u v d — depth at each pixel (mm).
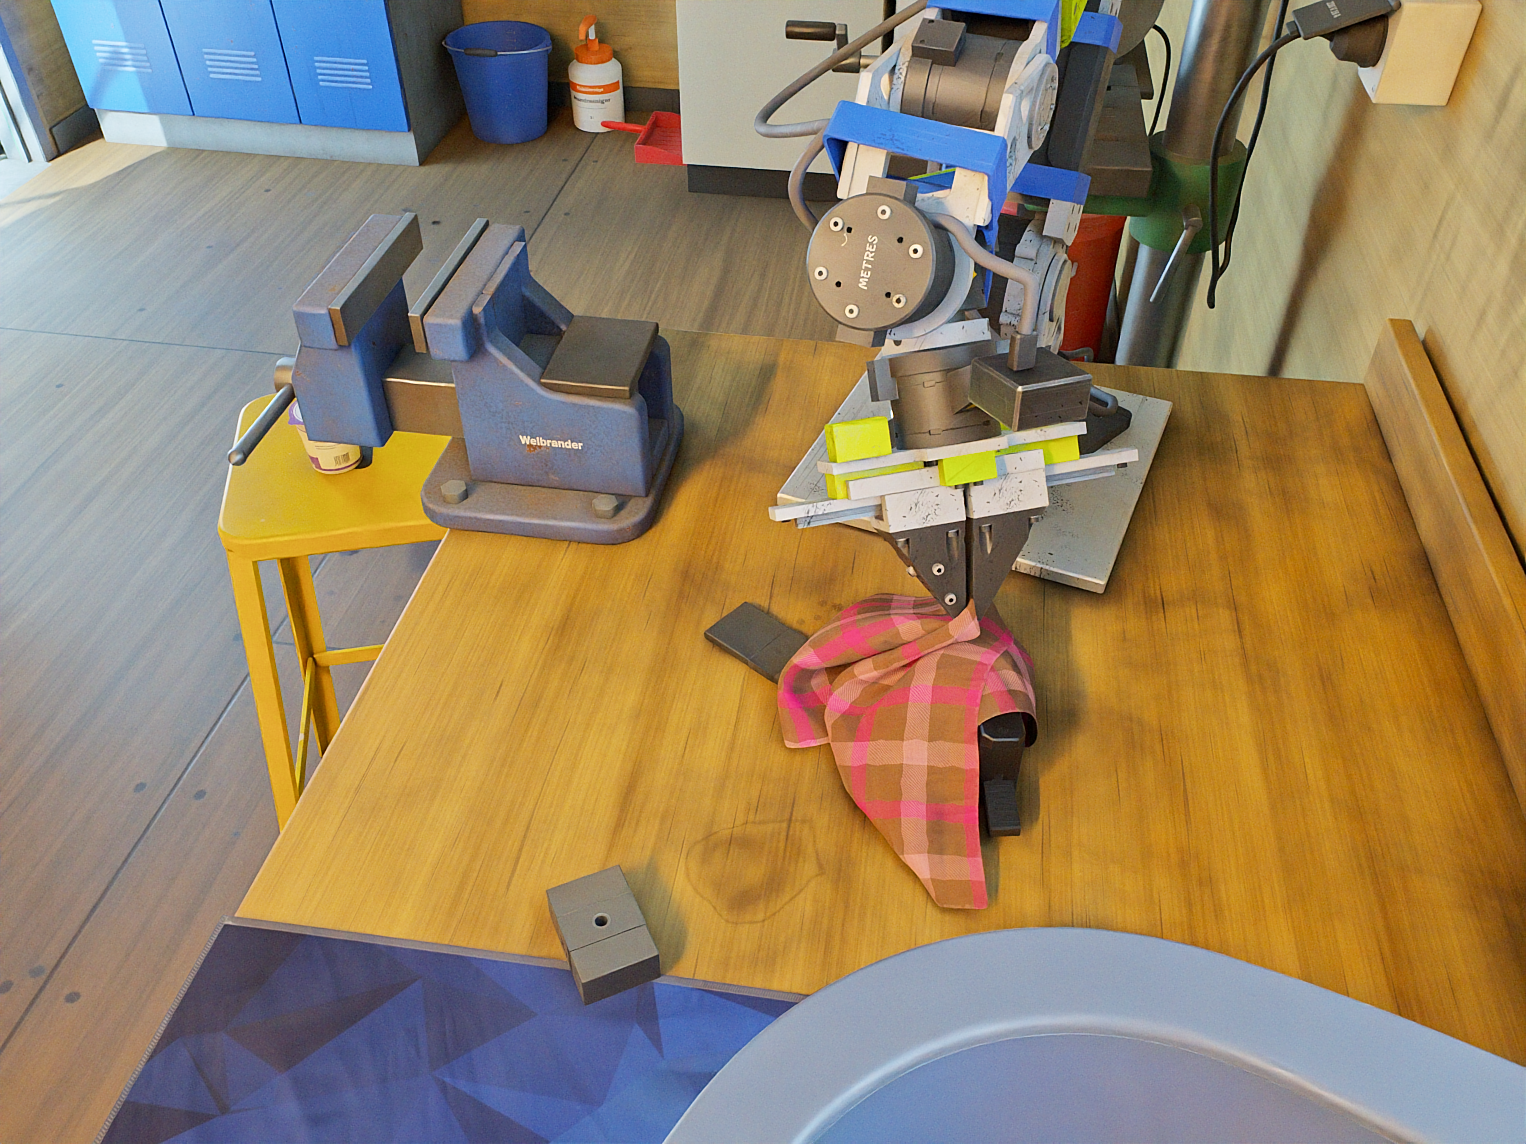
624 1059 611
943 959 219
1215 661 816
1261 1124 213
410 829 715
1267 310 1516
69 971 1642
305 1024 625
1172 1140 225
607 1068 608
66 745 1927
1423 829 717
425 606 855
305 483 1340
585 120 3668
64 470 2448
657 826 716
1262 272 1559
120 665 2054
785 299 2956
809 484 938
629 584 871
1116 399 967
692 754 756
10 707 1986
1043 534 894
